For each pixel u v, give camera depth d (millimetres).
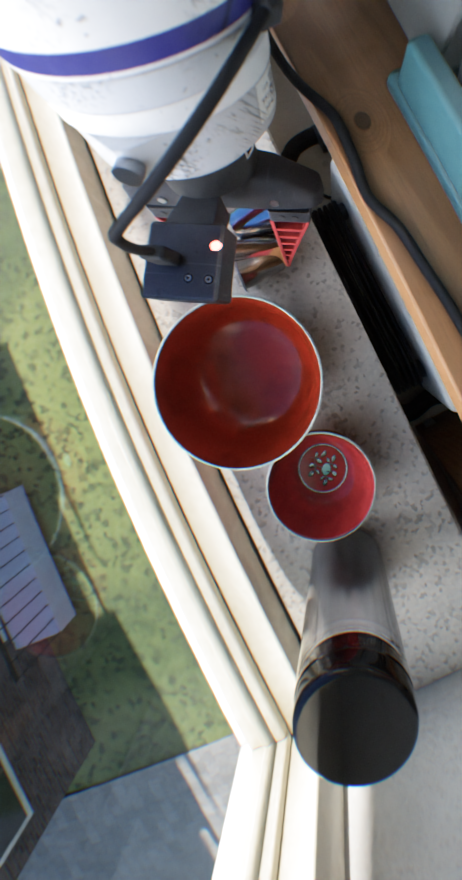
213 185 163
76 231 297
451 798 207
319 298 323
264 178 181
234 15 92
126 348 286
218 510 277
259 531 301
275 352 305
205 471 288
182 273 155
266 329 304
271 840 185
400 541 300
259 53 114
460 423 460
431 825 198
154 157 113
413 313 164
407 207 160
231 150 131
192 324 269
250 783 228
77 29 73
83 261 294
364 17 170
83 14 70
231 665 251
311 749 158
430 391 407
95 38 76
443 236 158
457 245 158
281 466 286
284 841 188
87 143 344
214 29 89
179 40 85
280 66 163
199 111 88
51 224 287
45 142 306
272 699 254
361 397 314
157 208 213
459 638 291
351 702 161
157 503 267
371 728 159
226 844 227
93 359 275
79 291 280
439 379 341
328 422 312
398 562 298
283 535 301
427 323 154
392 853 191
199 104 88
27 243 352
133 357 285
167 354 258
